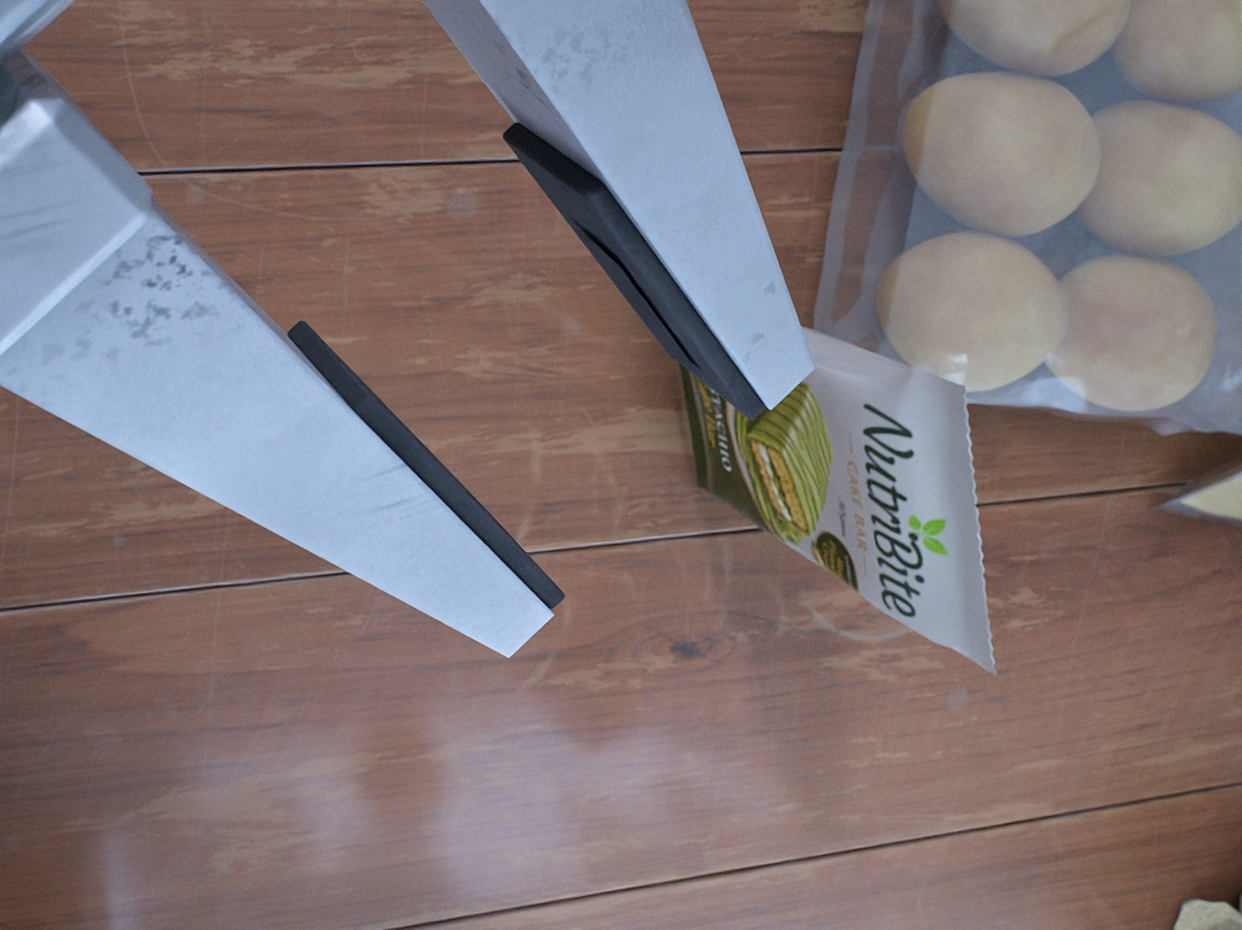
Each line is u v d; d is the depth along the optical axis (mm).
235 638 588
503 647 168
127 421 136
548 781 639
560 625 626
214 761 596
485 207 581
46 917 590
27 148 119
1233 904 762
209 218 553
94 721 579
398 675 610
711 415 575
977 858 711
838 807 683
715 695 654
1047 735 708
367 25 555
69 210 122
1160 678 720
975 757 699
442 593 161
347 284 572
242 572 583
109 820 589
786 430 519
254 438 142
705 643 647
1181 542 707
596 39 141
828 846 686
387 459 150
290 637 594
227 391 139
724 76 598
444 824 630
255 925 615
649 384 615
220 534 578
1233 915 751
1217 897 758
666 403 619
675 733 652
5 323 124
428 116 568
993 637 688
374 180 567
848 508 490
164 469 139
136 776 588
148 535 570
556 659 629
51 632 568
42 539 560
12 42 123
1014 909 723
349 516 151
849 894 694
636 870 660
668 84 147
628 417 616
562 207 165
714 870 671
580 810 646
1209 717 733
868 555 485
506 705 627
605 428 614
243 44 544
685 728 653
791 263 622
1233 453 705
